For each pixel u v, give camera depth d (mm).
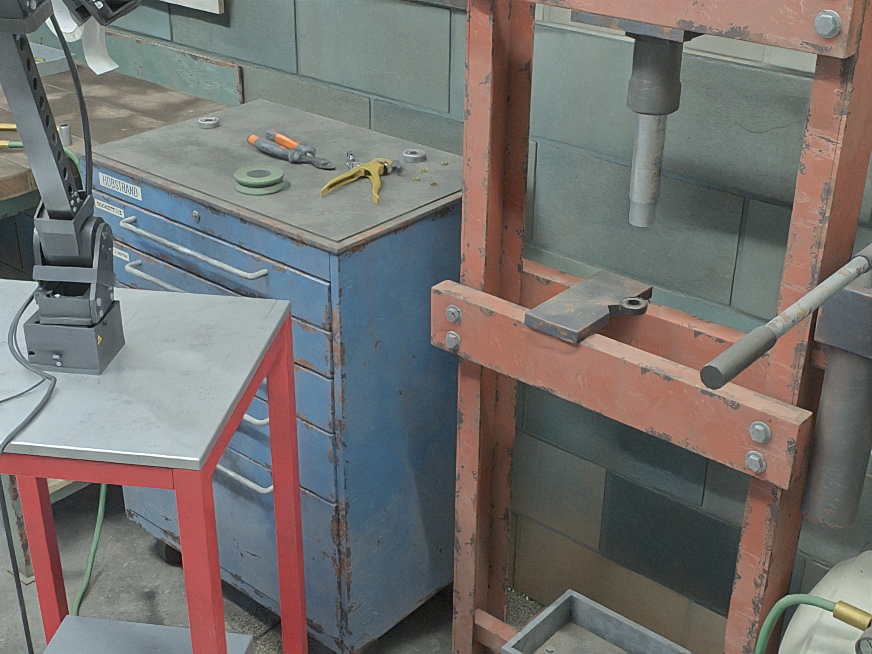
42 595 2031
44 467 1410
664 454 2147
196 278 2060
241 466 2174
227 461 2199
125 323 1670
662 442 2141
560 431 2296
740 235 1897
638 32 1442
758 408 1512
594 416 2225
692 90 1857
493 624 2151
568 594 2120
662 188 1958
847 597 1602
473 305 1775
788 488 1523
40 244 1513
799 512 1672
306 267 1861
